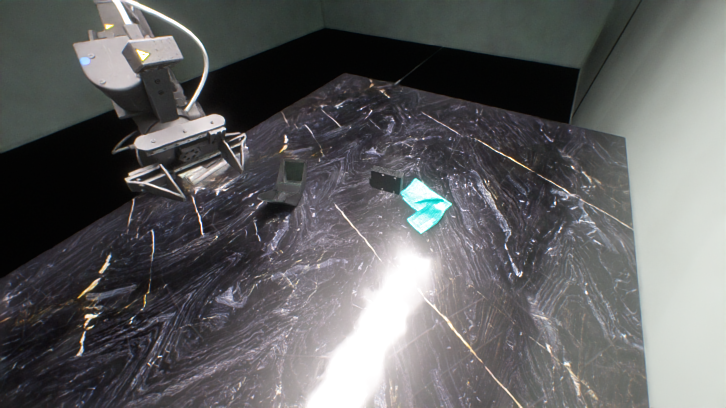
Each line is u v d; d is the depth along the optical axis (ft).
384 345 1.724
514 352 1.683
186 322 1.847
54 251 2.275
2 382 1.619
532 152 3.124
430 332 1.774
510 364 1.638
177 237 2.355
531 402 1.508
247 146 3.311
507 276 2.043
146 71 0.971
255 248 2.261
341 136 3.430
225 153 1.348
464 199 2.616
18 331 1.824
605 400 1.508
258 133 3.514
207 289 2.012
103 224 2.474
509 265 2.108
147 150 1.049
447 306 1.892
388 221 2.440
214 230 2.403
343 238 2.317
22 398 1.562
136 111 1.122
